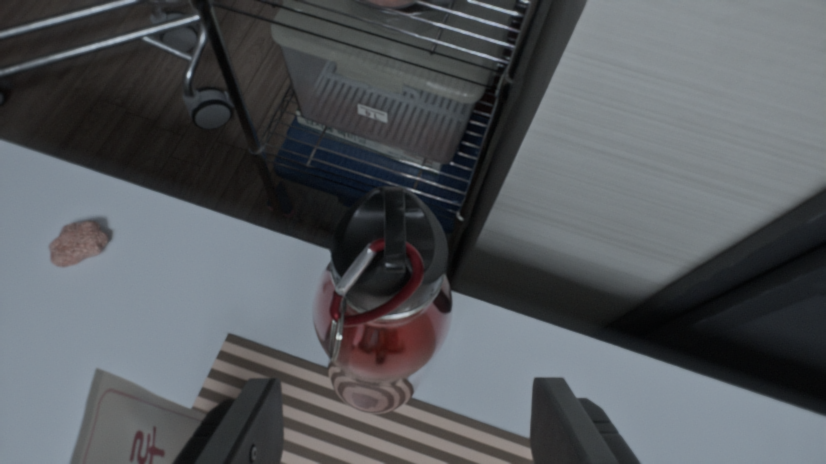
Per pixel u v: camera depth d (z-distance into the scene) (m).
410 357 0.241
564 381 0.123
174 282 0.423
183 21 1.242
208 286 0.424
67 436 0.371
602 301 0.796
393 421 0.391
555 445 0.110
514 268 0.789
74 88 1.461
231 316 0.416
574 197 0.578
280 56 1.565
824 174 0.437
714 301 0.616
